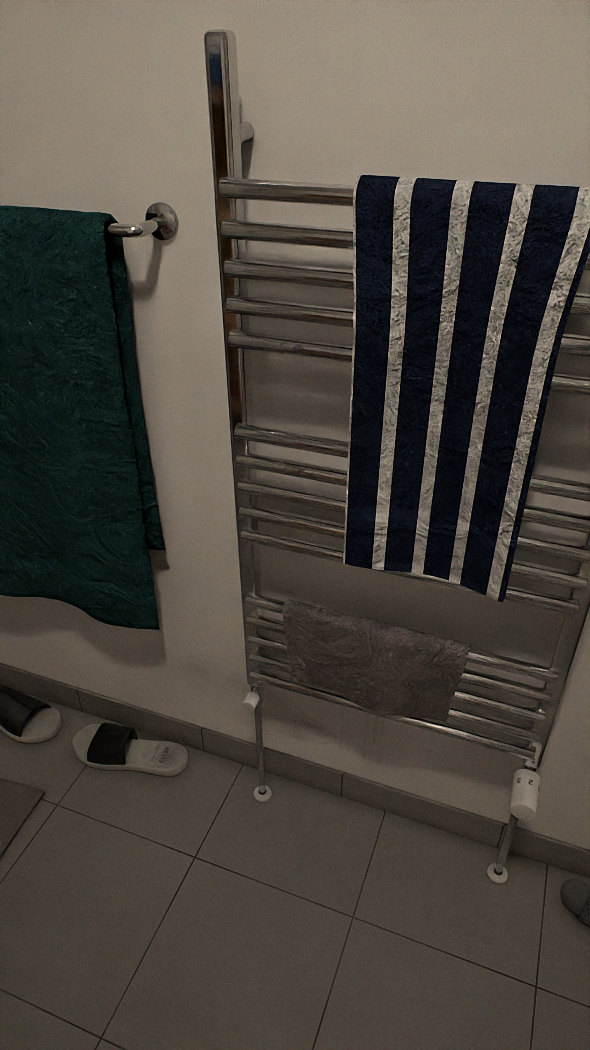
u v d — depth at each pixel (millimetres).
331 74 779
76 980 1220
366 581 1163
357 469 907
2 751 1611
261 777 1474
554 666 1025
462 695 1111
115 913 1313
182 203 922
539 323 734
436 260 751
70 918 1306
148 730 1643
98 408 1058
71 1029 1160
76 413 1073
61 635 1571
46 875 1373
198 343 1029
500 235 715
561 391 795
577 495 853
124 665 1547
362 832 1444
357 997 1197
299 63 784
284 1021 1168
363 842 1426
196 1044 1142
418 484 907
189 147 878
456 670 1074
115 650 1528
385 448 883
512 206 699
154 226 915
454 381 818
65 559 1293
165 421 1131
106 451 1099
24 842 1429
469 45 720
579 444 907
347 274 810
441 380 823
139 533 1186
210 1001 1193
